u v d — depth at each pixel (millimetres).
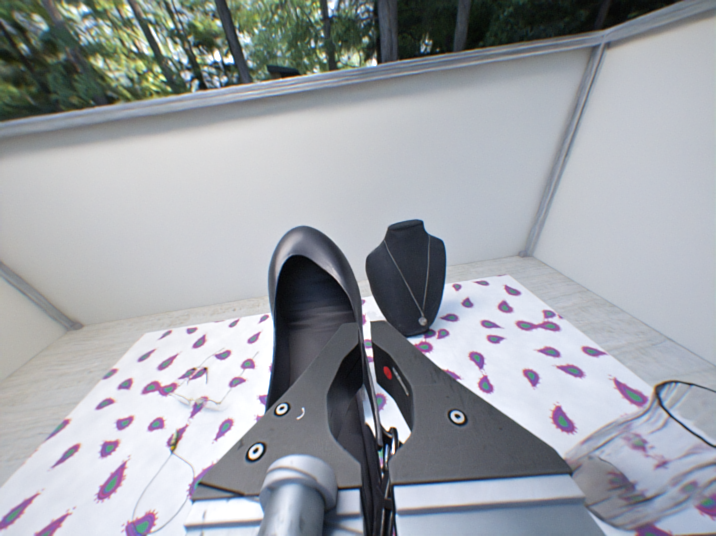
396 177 605
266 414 73
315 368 92
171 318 743
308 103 500
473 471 52
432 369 84
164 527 322
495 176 629
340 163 573
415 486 51
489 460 54
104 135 496
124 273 682
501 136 574
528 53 474
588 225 579
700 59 369
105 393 528
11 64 6660
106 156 517
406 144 564
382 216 662
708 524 264
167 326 710
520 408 389
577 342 479
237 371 531
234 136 520
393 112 524
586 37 469
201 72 7447
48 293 694
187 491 353
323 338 180
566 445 340
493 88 517
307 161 563
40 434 465
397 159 581
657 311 472
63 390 552
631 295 512
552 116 561
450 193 643
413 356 93
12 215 566
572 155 590
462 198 655
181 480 367
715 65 356
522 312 568
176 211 598
